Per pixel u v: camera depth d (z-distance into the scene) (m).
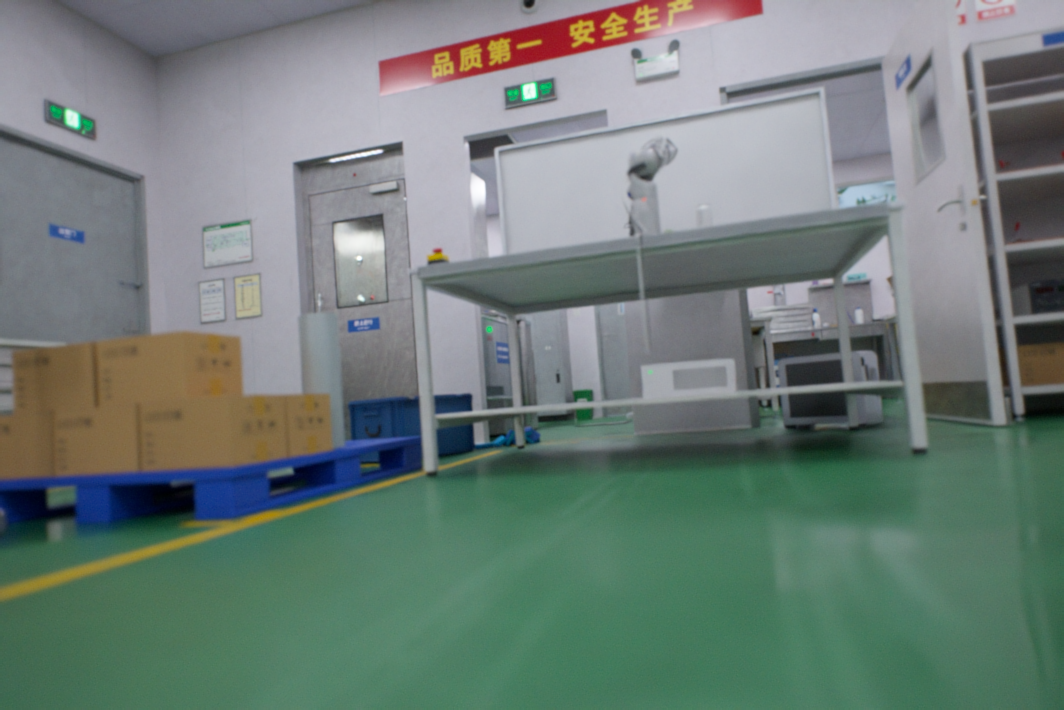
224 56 5.141
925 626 0.685
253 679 0.680
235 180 5.066
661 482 1.914
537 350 7.952
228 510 1.838
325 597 0.967
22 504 2.133
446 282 2.858
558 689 0.602
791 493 1.559
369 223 5.868
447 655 0.705
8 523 2.085
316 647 0.760
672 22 4.213
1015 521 1.113
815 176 3.382
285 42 4.996
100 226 4.763
